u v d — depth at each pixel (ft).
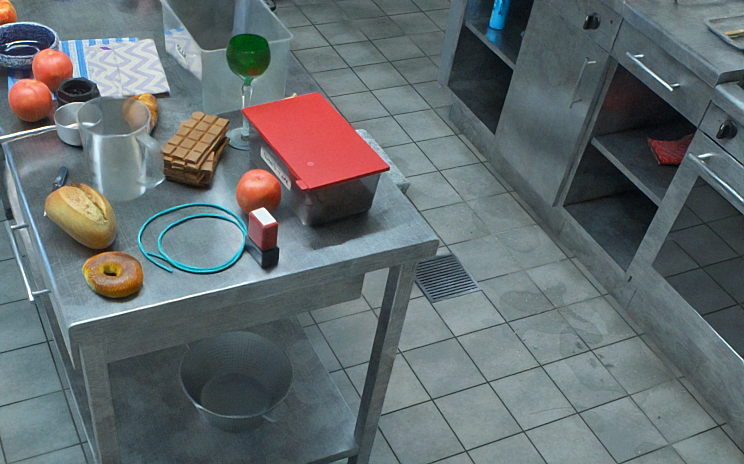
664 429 8.195
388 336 5.768
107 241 4.688
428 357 8.515
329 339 8.545
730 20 7.515
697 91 7.235
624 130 8.921
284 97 5.977
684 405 8.429
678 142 8.712
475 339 8.747
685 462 7.951
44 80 5.605
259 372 6.981
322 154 4.980
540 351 8.726
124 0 6.703
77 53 6.094
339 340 8.549
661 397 8.470
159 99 5.810
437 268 9.408
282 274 4.768
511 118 9.752
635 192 9.773
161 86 5.815
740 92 6.932
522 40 10.034
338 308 8.849
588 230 9.207
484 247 9.739
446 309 8.999
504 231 9.971
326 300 5.514
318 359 7.313
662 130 9.007
